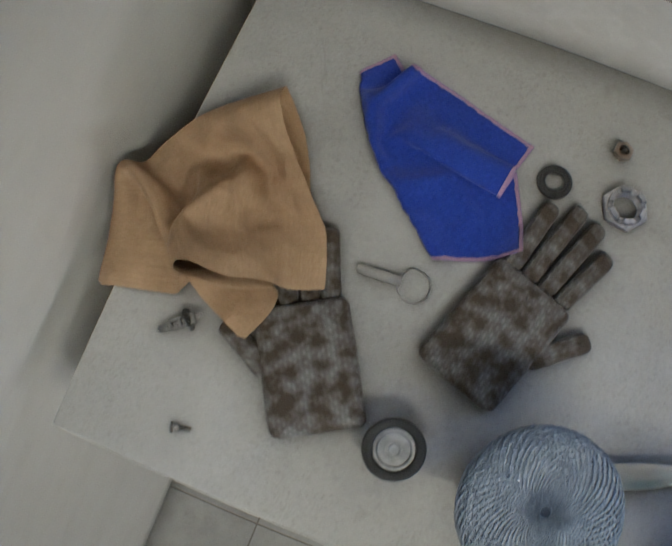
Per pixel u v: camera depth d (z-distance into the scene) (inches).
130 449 29.06
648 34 29.33
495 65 32.83
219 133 31.17
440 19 33.51
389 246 30.86
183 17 33.22
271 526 61.77
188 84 36.76
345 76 32.89
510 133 31.91
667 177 31.27
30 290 29.07
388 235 30.98
